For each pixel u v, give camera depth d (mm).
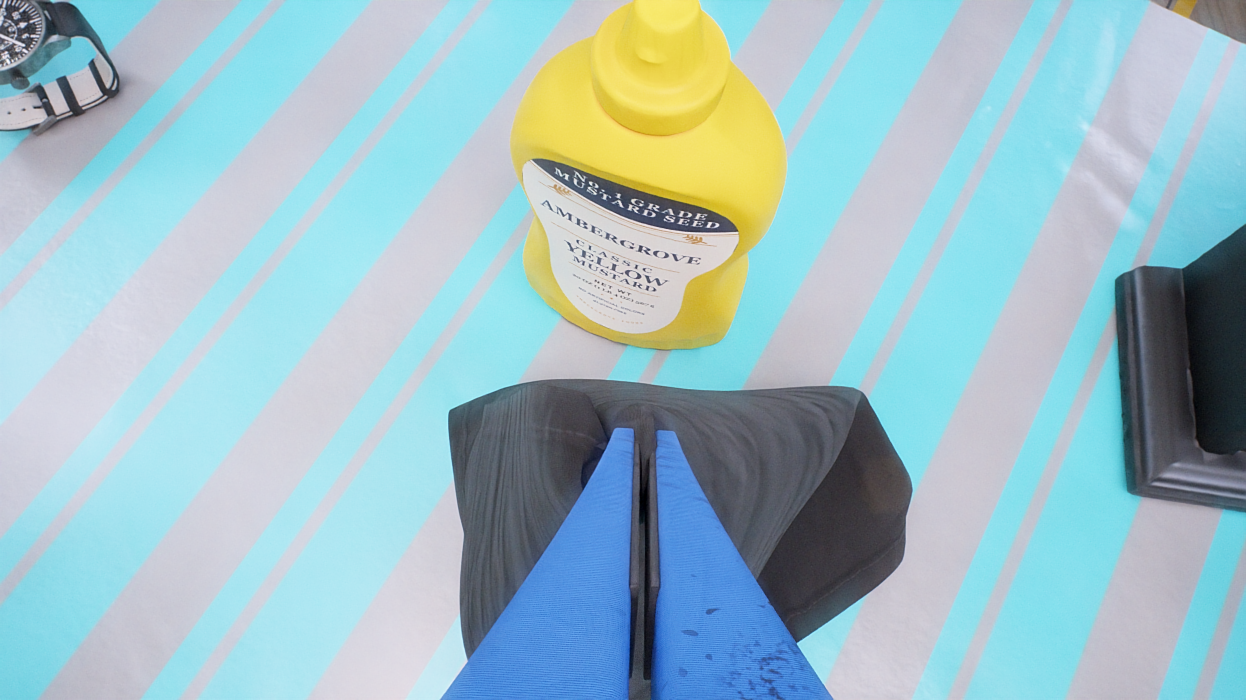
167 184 432
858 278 435
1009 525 398
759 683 107
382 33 467
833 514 388
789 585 383
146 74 452
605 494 146
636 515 142
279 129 445
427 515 386
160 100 447
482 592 281
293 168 438
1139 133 471
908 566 390
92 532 377
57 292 411
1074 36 490
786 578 384
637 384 343
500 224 434
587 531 136
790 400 315
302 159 440
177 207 428
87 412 394
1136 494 400
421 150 446
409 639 369
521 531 226
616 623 116
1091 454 411
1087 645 383
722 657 111
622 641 114
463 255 428
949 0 494
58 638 363
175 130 442
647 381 412
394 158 443
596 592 122
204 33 461
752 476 236
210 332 409
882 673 375
